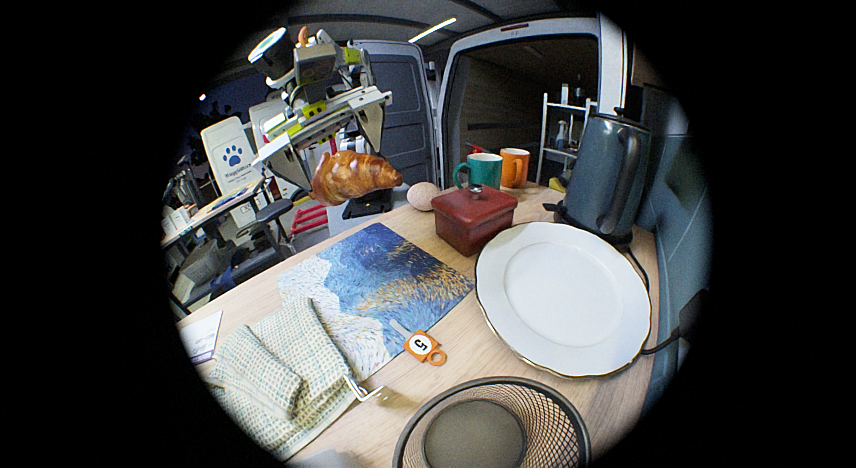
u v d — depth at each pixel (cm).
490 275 22.3
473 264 26.6
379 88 146.5
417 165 216.7
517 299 20.6
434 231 33.8
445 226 29.0
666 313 12.6
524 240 27.7
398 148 191.7
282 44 10.6
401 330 18.2
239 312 18.7
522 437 8.8
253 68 164.6
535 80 265.7
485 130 260.5
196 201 107.9
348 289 23.6
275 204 106.7
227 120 156.5
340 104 18.2
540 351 13.9
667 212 23.0
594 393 10.2
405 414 11.6
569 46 94.2
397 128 179.7
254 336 13.5
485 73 199.9
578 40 78.1
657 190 32.8
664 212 24.7
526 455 7.5
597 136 20.7
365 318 19.9
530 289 21.5
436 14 175.5
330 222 44.5
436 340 17.8
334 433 9.4
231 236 220.5
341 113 19.1
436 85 352.9
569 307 18.4
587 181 24.6
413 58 146.4
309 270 26.7
